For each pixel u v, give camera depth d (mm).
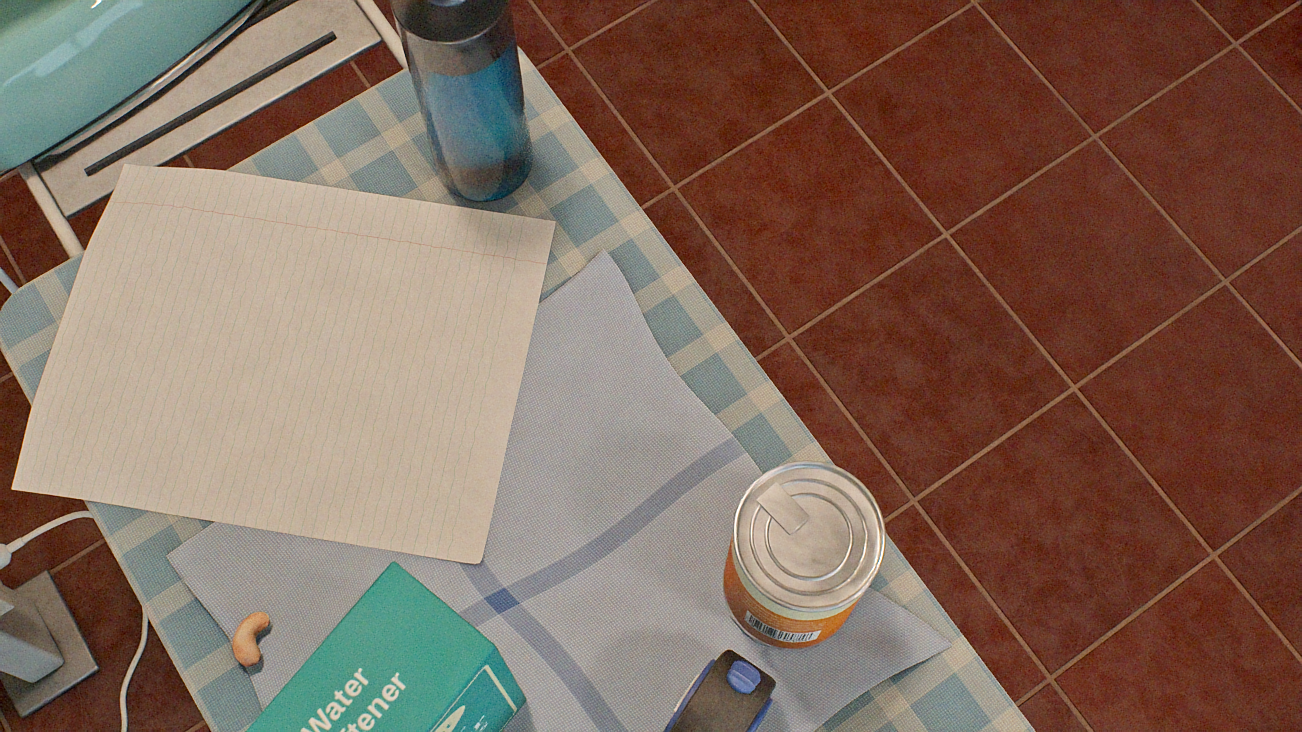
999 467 1739
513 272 863
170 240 870
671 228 1854
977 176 1884
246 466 818
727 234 1852
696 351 846
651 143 1900
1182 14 1976
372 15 941
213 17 911
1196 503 1723
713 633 785
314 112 1915
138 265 864
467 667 606
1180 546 1704
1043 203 1870
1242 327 1807
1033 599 1681
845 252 1843
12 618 1540
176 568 796
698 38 1960
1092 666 1653
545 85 913
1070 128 1910
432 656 608
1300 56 1952
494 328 849
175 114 914
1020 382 1779
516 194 883
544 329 849
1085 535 1709
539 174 888
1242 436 1754
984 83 1935
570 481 816
